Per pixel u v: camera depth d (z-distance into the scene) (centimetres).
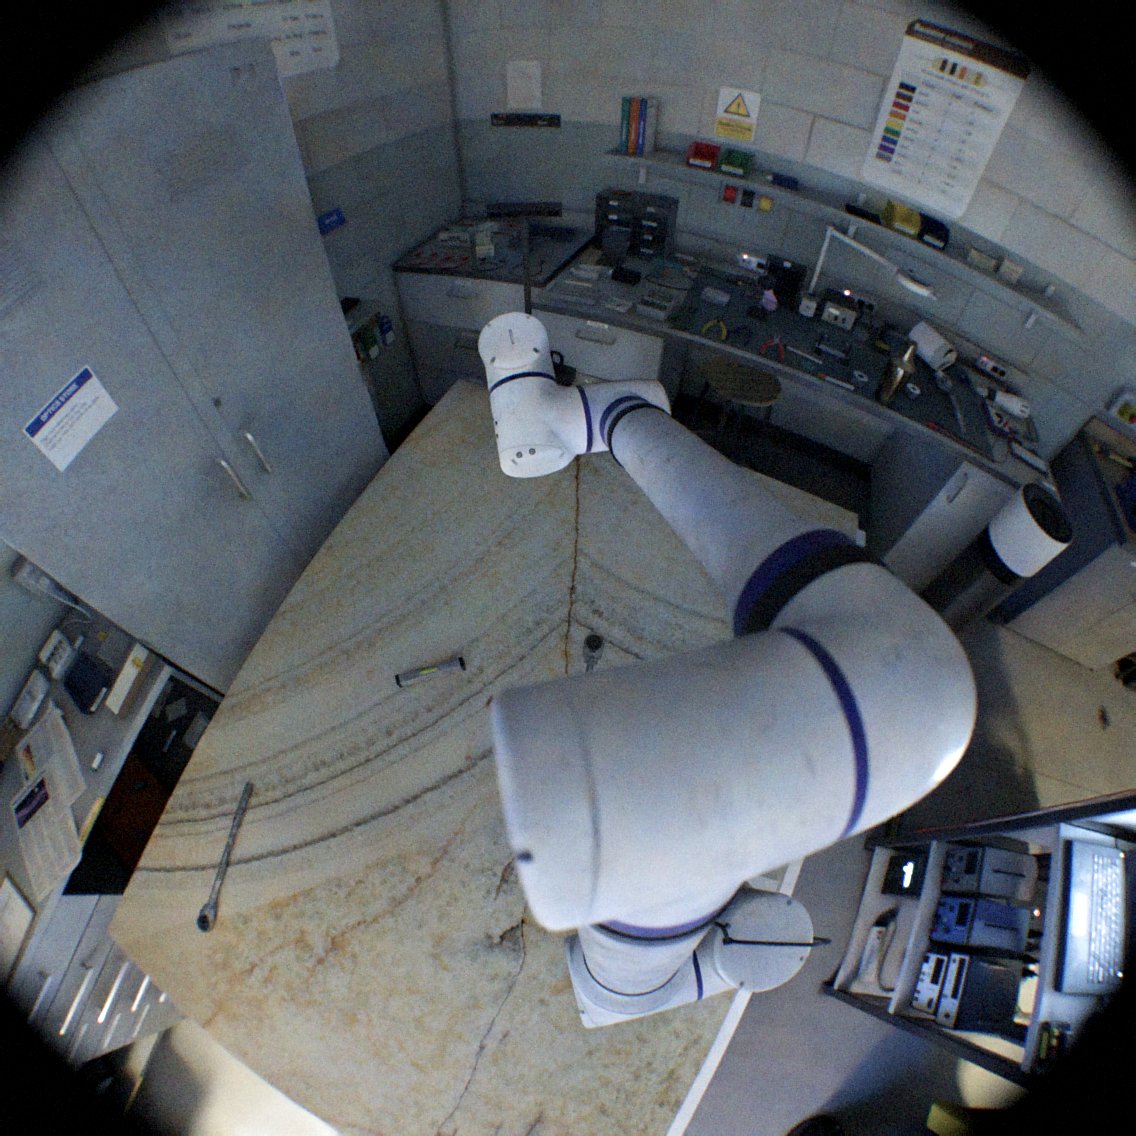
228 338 76.9
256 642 117.4
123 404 60.2
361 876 81.3
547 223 187.1
